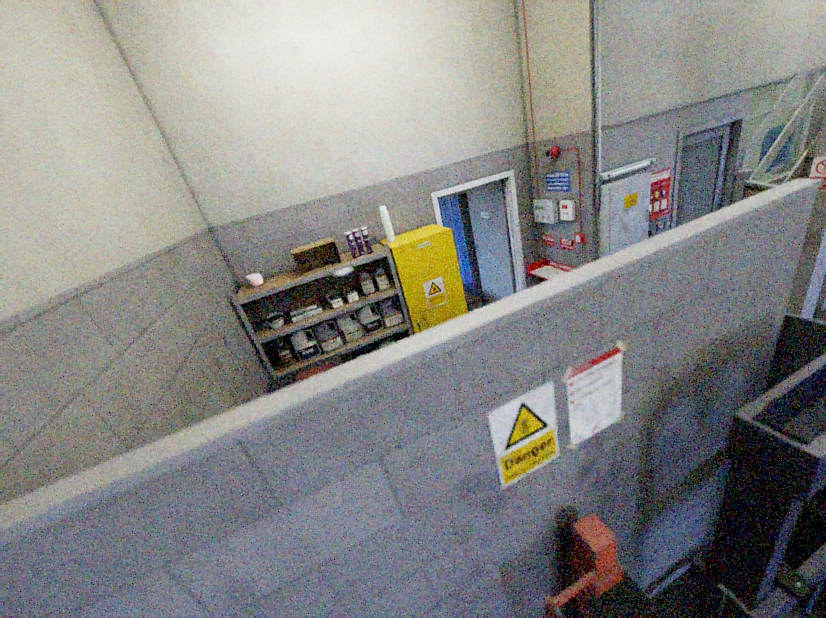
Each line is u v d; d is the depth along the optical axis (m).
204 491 0.602
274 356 3.134
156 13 2.146
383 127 2.872
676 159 3.181
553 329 0.814
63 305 0.937
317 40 2.509
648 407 1.100
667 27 2.691
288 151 2.661
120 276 1.249
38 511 0.508
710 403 1.264
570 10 2.519
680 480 1.380
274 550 0.702
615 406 1.022
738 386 1.310
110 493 0.536
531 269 3.824
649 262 0.872
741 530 0.937
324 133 2.717
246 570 0.691
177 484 0.579
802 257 2.650
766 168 3.730
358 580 0.829
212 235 2.640
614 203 2.875
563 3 2.551
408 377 0.694
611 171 2.886
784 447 0.760
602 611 0.993
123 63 2.117
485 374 0.775
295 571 0.742
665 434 1.204
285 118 2.585
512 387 0.823
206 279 2.138
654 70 2.774
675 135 3.092
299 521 0.703
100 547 0.562
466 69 2.984
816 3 3.255
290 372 2.690
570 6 2.508
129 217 1.476
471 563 0.993
